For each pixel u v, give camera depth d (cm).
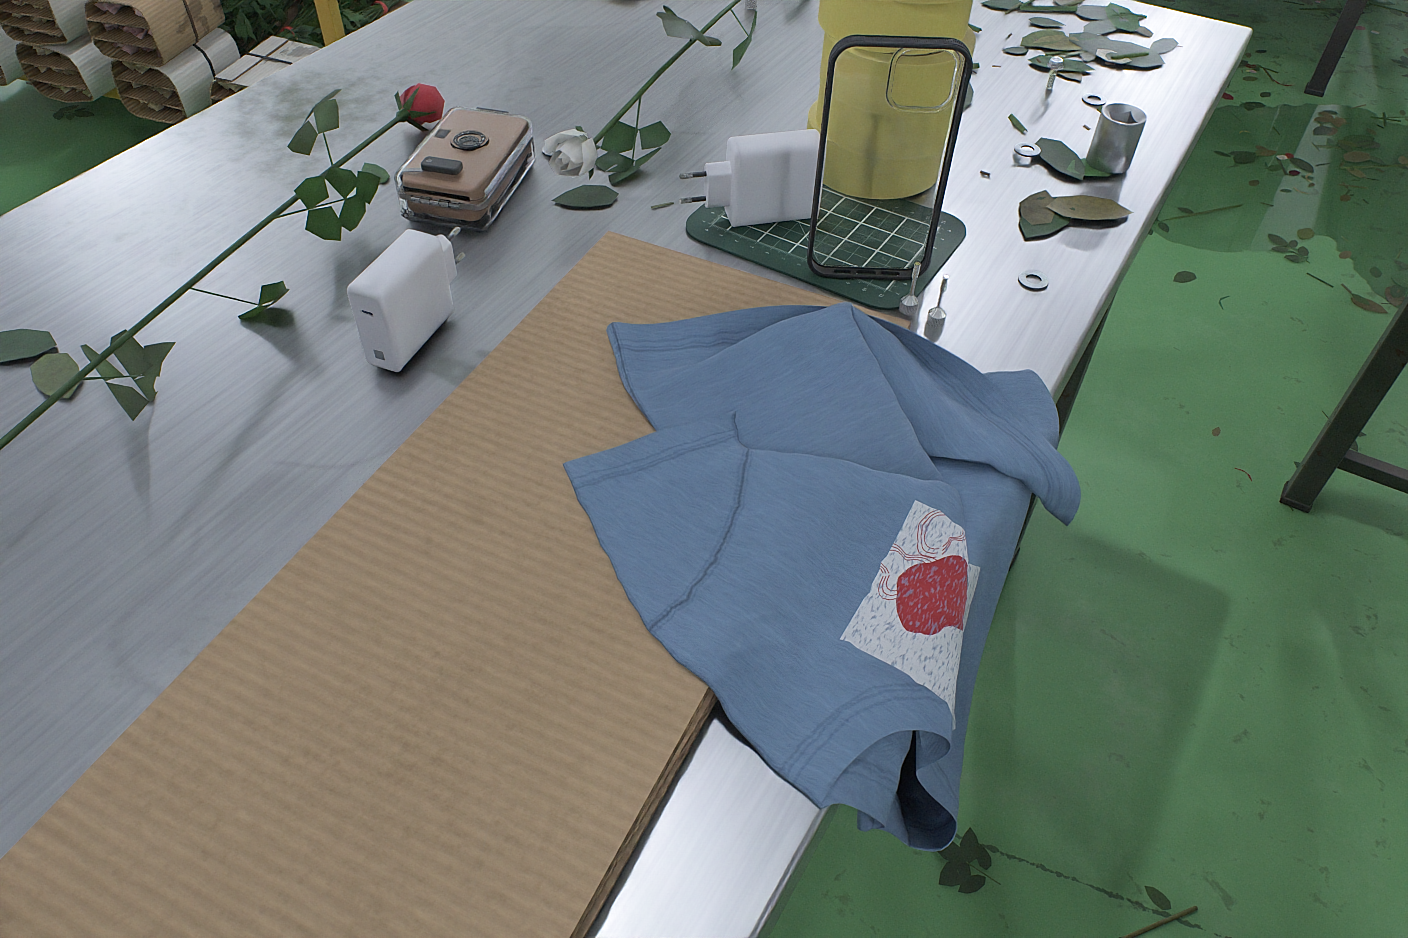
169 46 190.6
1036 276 72.6
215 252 73.3
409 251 62.7
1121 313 198.7
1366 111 254.4
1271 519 163.6
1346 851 127.0
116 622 51.9
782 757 47.1
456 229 67.8
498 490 55.9
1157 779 133.2
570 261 73.2
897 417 58.5
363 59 93.7
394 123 81.7
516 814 43.5
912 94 71.9
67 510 56.9
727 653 48.9
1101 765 134.4
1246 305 201.0
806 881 123.6
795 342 60.9
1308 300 202.3
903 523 54.1
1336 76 266.8
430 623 50.0
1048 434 62.4
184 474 58.8
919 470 57.7
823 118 63.4
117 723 48.1
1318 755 135.8
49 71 206.9
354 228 74.4
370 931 40.2
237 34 208.0
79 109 246.0
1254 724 138.8
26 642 51.0
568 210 77.5
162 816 43.2
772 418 59.2
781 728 48.1
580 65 93.4
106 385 63.8
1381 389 146.2
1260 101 257.1
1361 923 121.2
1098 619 150.1
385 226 75.8
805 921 120.4
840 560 53.2
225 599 53.0
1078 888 123.5
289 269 72.1
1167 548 159.3
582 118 86.9
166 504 57.3
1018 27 100.1
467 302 69.8
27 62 201.9
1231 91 260.5
